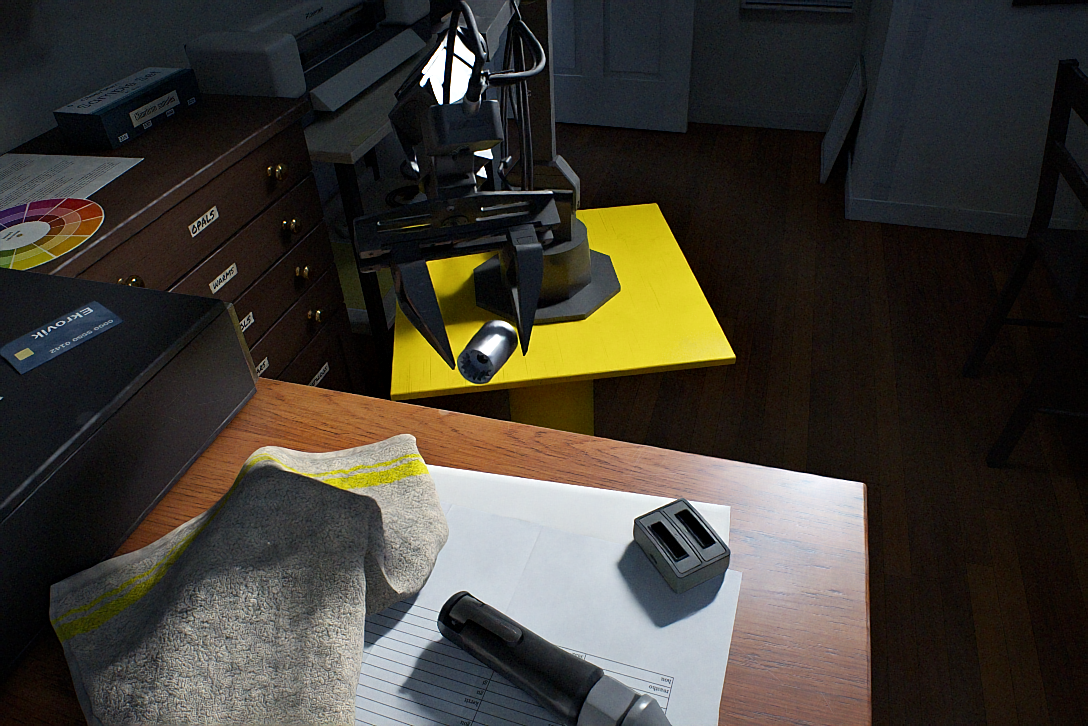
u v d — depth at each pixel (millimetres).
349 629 472
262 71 1490
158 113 1353
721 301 2417
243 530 510
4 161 1264
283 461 606
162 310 629
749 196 2980
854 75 3050
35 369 573
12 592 477
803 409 2005
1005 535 1651
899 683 1400
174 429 604
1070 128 2399
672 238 1185
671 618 505
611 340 984
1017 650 1436
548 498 593
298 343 1553
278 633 475
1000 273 2476
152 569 546
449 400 2099
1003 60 2342
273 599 488
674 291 1067
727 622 500
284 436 663
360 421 674
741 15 3268
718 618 503
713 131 3512
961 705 1358
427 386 928
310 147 1547
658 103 3438
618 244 1177
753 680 468
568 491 598
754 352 2204
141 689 448
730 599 514
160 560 551
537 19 870
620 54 3362
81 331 609
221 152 1237
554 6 3327
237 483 564
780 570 531
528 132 775
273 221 1412
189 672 451
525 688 450
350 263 2078
